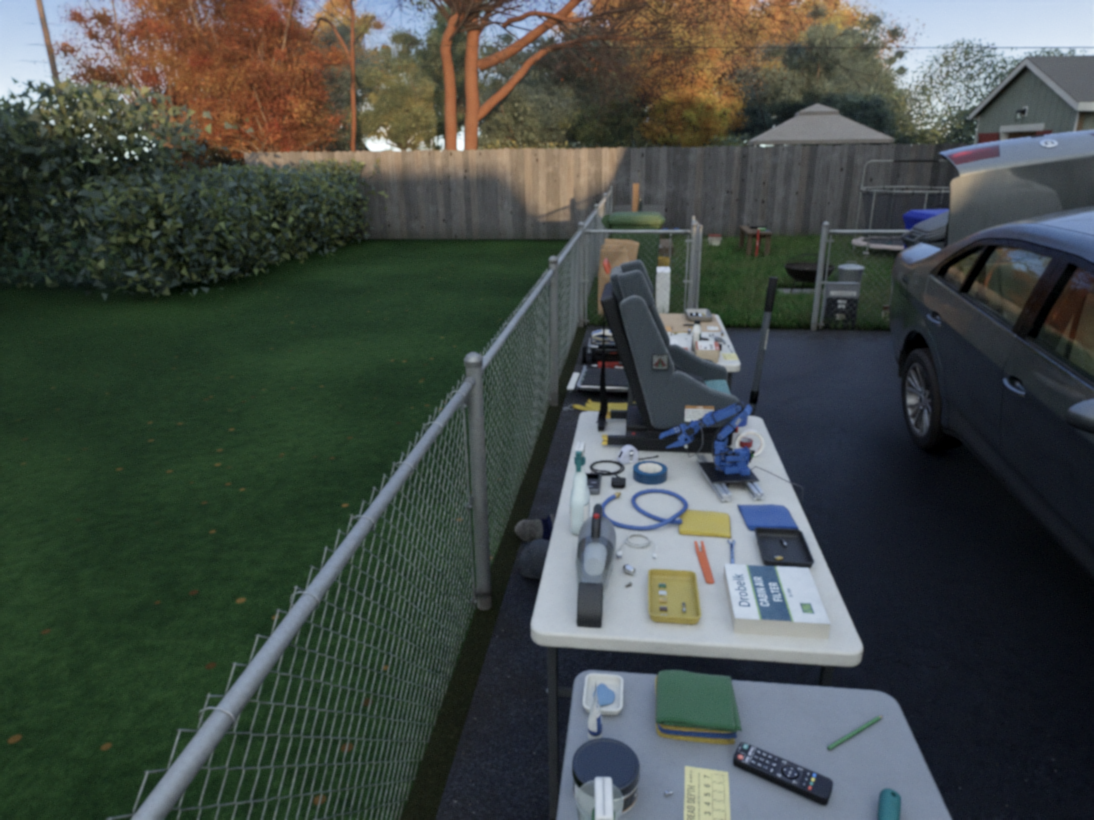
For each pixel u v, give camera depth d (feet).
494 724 7.850
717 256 39.472
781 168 46.447
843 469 13.942
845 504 12.578
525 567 10.461
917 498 12.760
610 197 48.052
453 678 8.557
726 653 5.357
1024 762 7.284
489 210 49.565
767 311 10.195
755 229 40.920
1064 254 10.098
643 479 7.885
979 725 7.755
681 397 8.338
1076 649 8.902
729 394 8.353
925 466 14.028
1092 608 9.682
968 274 12.393
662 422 8.468
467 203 49.592
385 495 5.715
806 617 5.410
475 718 7.937
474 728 7.799
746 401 17.744
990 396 11.358
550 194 48.721
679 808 4.016
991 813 6.733
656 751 4.398
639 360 8.250
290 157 49.991
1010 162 14.242
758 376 10.530
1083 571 10.522
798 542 6.677
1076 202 14.294
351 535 5.111
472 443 8.993
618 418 9.710
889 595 10.017
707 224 48.160
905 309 15.089
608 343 21.250
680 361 9.472
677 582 6.085
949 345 12.821
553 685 6.127
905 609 9.710
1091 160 14.015
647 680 4.986
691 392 8.303
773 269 35.379
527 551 10.477
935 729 7.709
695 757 4.351
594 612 5.536
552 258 16.452
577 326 25.086
